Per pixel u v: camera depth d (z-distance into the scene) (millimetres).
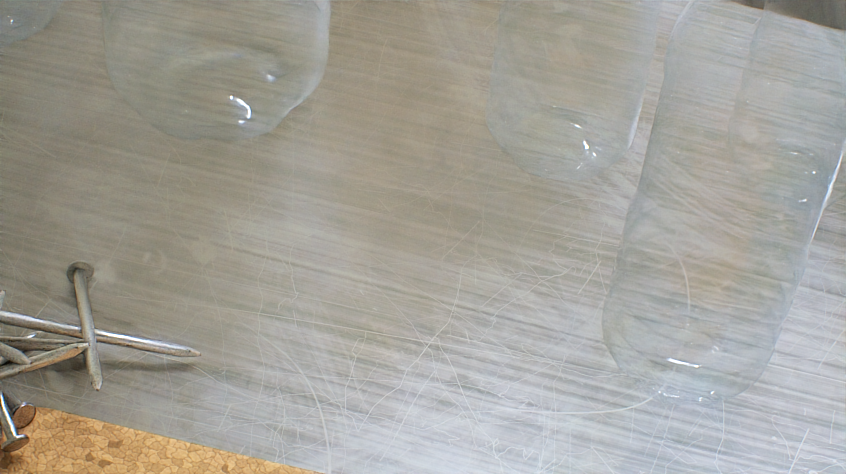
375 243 473
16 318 409
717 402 433
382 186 494
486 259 472
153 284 449
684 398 433
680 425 425
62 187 479
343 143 510
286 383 423
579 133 527
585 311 458
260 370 426
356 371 430
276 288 453
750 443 421
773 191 513
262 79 535
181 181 487
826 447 422
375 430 413
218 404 415
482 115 530
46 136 499
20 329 429
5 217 466
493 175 504
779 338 456
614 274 472
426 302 454
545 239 482
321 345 436
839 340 458
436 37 565
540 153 516
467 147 515
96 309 438
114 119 509
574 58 564
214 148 502
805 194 513
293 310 446
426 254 471
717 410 430
